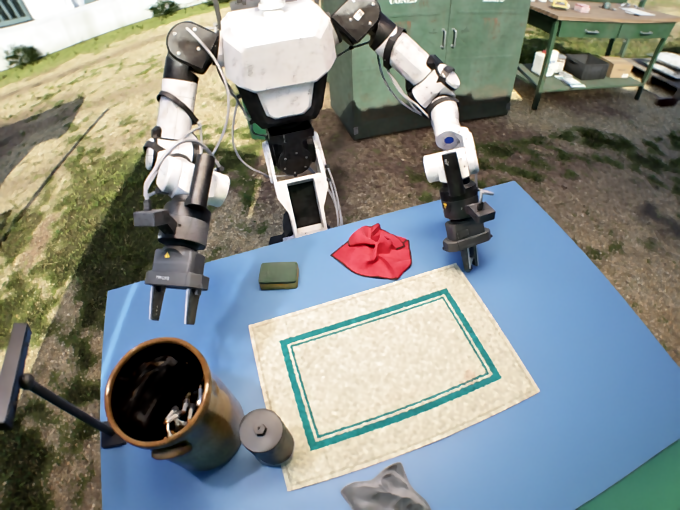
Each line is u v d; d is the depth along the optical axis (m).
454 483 0.583
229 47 0.745
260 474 0.612
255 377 0.747
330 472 0.609
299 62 0.800
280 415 0.686
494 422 0.652
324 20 0.763
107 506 0.554
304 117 0.949
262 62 0.774
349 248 0.975
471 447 0.625
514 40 2.387
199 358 0.545
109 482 0.586
